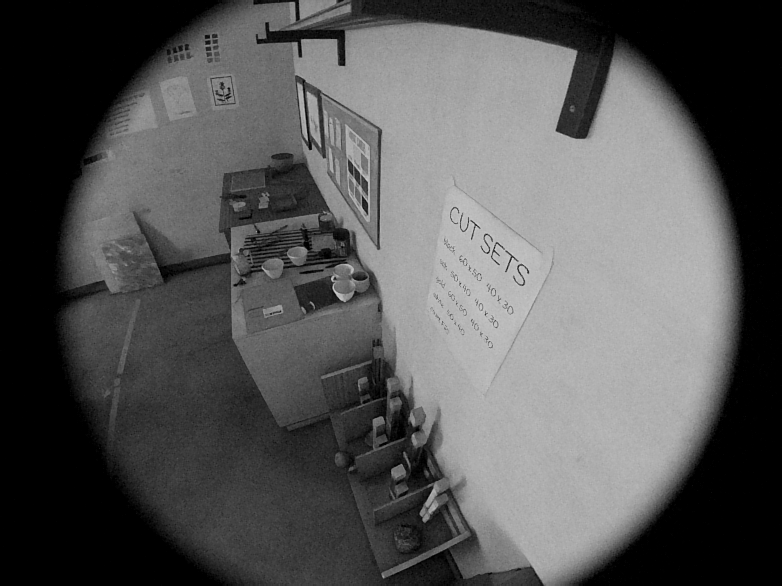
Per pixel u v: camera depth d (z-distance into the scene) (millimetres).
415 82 630
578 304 392
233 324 1145
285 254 1504
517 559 682
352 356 1466
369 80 859
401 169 807
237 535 1286
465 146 533
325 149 1657
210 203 2491
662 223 269
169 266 2665
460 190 578
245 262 1314
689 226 245
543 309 454
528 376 521
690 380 269
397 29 635
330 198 1850
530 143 399
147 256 2432
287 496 1452
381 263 1176
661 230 272
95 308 2316
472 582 824
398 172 829
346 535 1339
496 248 521
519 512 636
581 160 336
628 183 292
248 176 2289
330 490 1492
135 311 2330
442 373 871
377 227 1087
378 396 1477
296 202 1927
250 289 1294
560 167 366
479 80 453
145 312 2330
